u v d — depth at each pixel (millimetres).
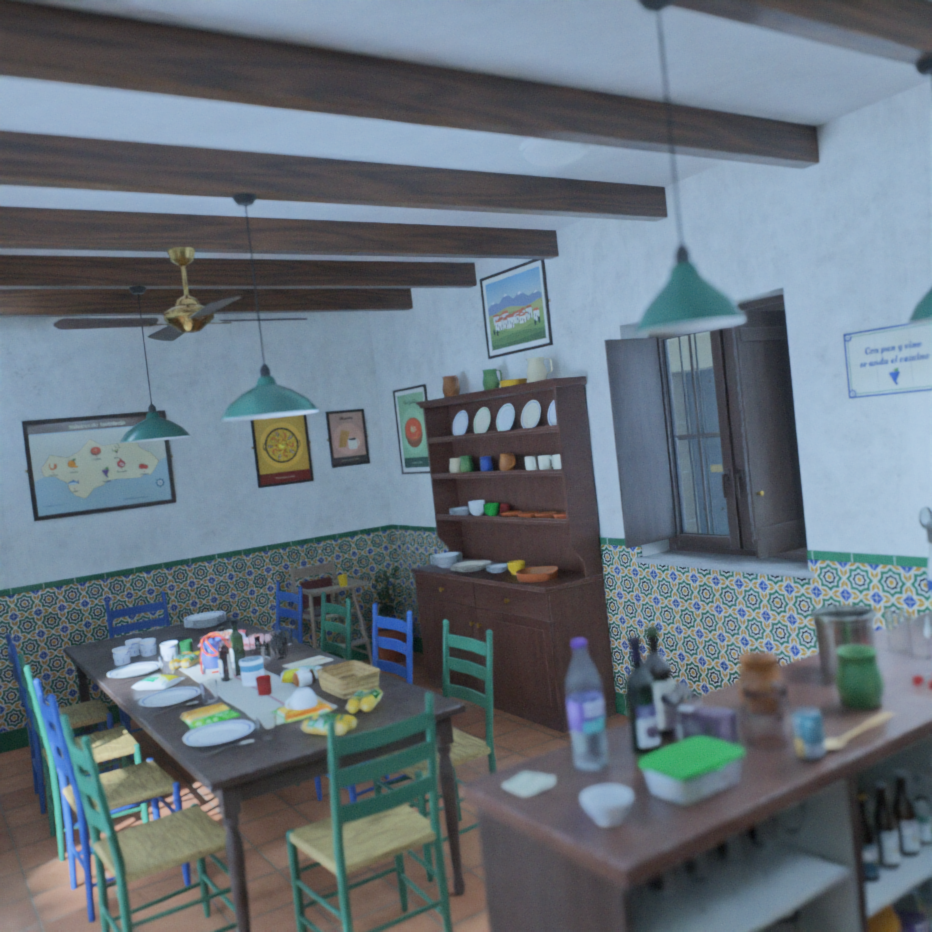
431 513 6972
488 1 2393
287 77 2499
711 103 3394
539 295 5532
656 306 2075
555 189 4181
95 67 2219
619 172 4219
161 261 4936
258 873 3802
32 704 4148
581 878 1851
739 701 2597
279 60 2488
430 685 6379
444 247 4896
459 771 4701
